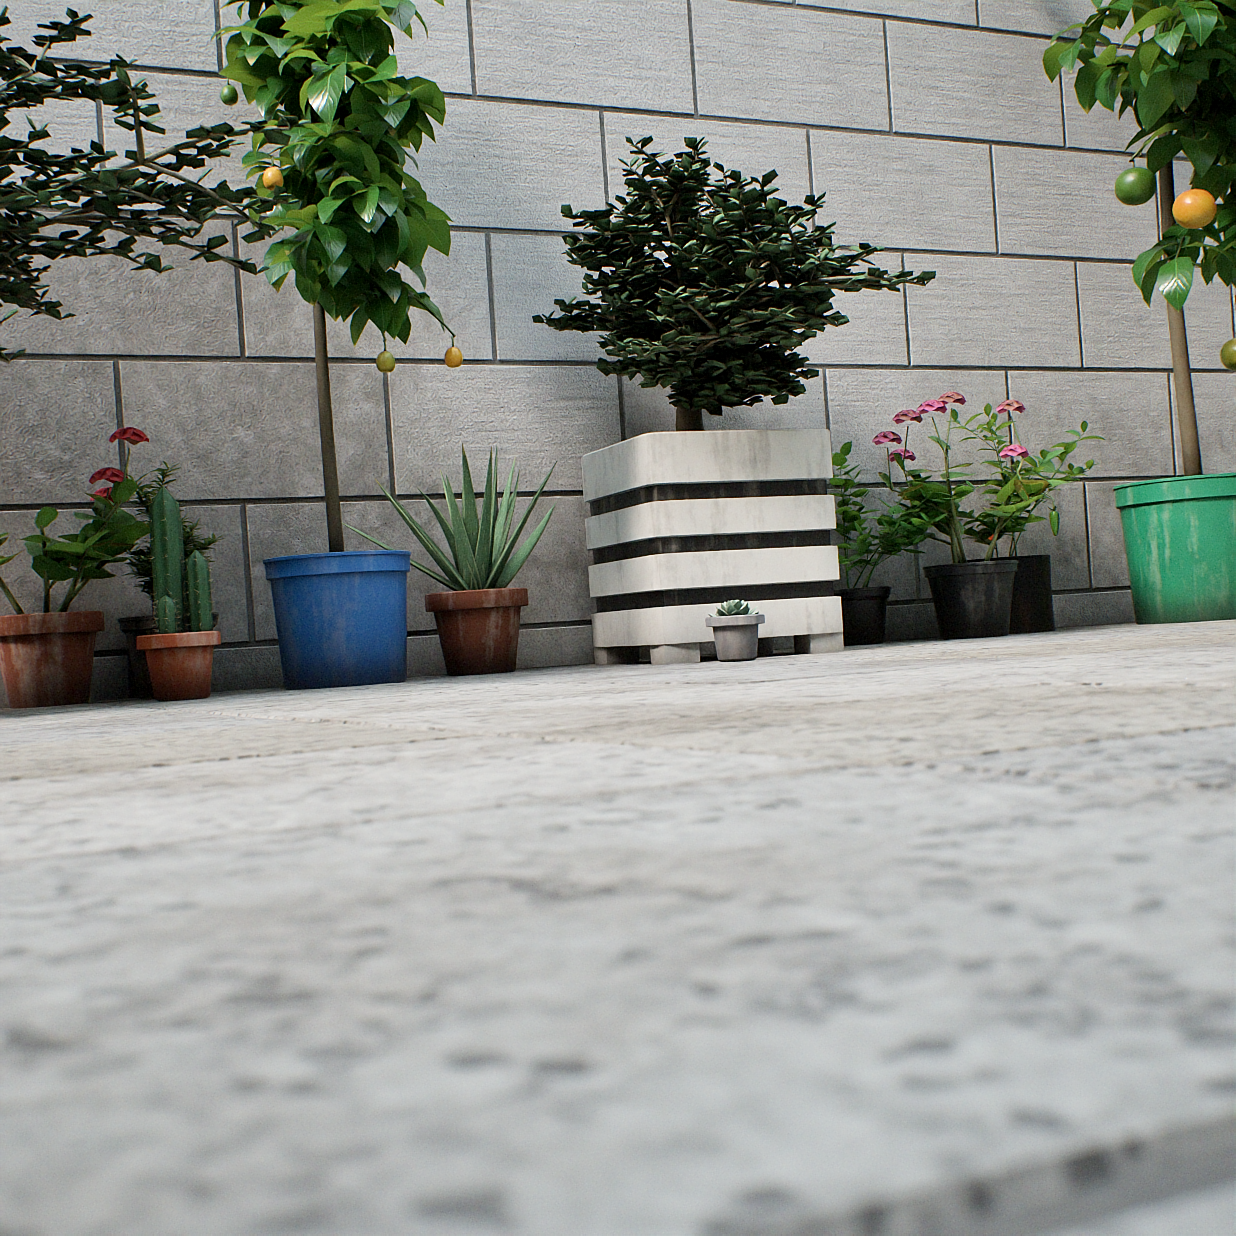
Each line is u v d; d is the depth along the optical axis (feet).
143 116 8.317
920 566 10.316
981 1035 0.733
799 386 8.352
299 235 7.280
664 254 9.594
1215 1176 0.567
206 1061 0.777
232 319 8.480
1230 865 1.143
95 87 6.603
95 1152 0.643
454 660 8.433
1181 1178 0.568
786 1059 0.714
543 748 2.761
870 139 10.251
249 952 1.053
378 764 2.651
